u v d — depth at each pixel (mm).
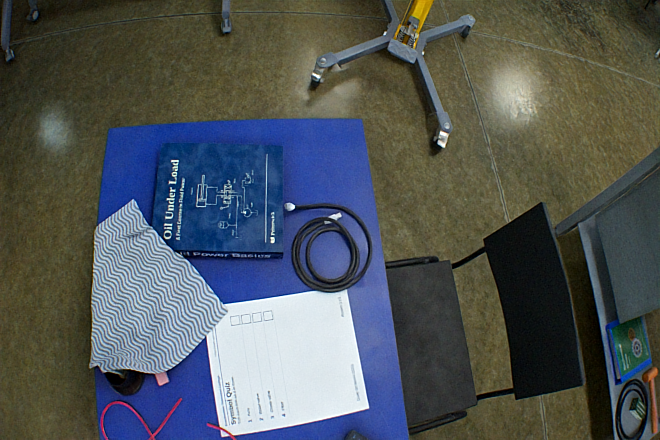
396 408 723
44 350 1182
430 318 1124
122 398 611
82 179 1456
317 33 2000
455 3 2375
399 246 1680
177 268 716
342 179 868
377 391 727
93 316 645
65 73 1601
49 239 1333
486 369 1570
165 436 608
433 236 1732
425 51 2130
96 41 1703
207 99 1722
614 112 2452
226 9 1773
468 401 1055
